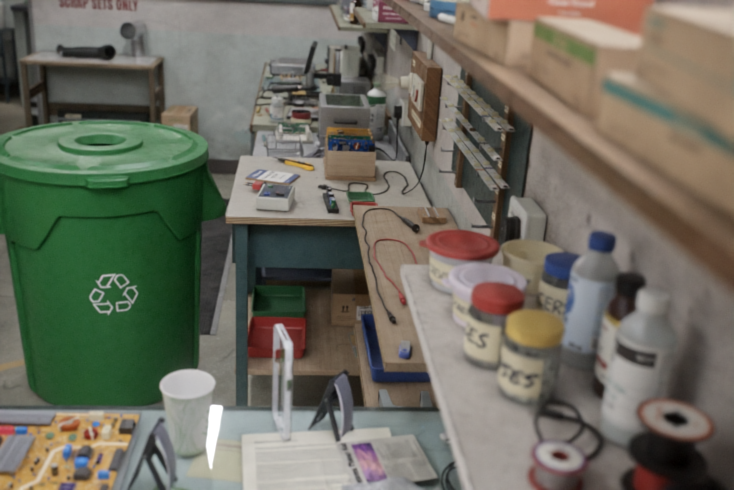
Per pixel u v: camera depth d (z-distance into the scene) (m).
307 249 2.327
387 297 1.634
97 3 4.892
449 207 2.183
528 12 0.878
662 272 0.929
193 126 4.992
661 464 0.750
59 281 2.484
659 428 0.737
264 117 3.571
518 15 0.880
